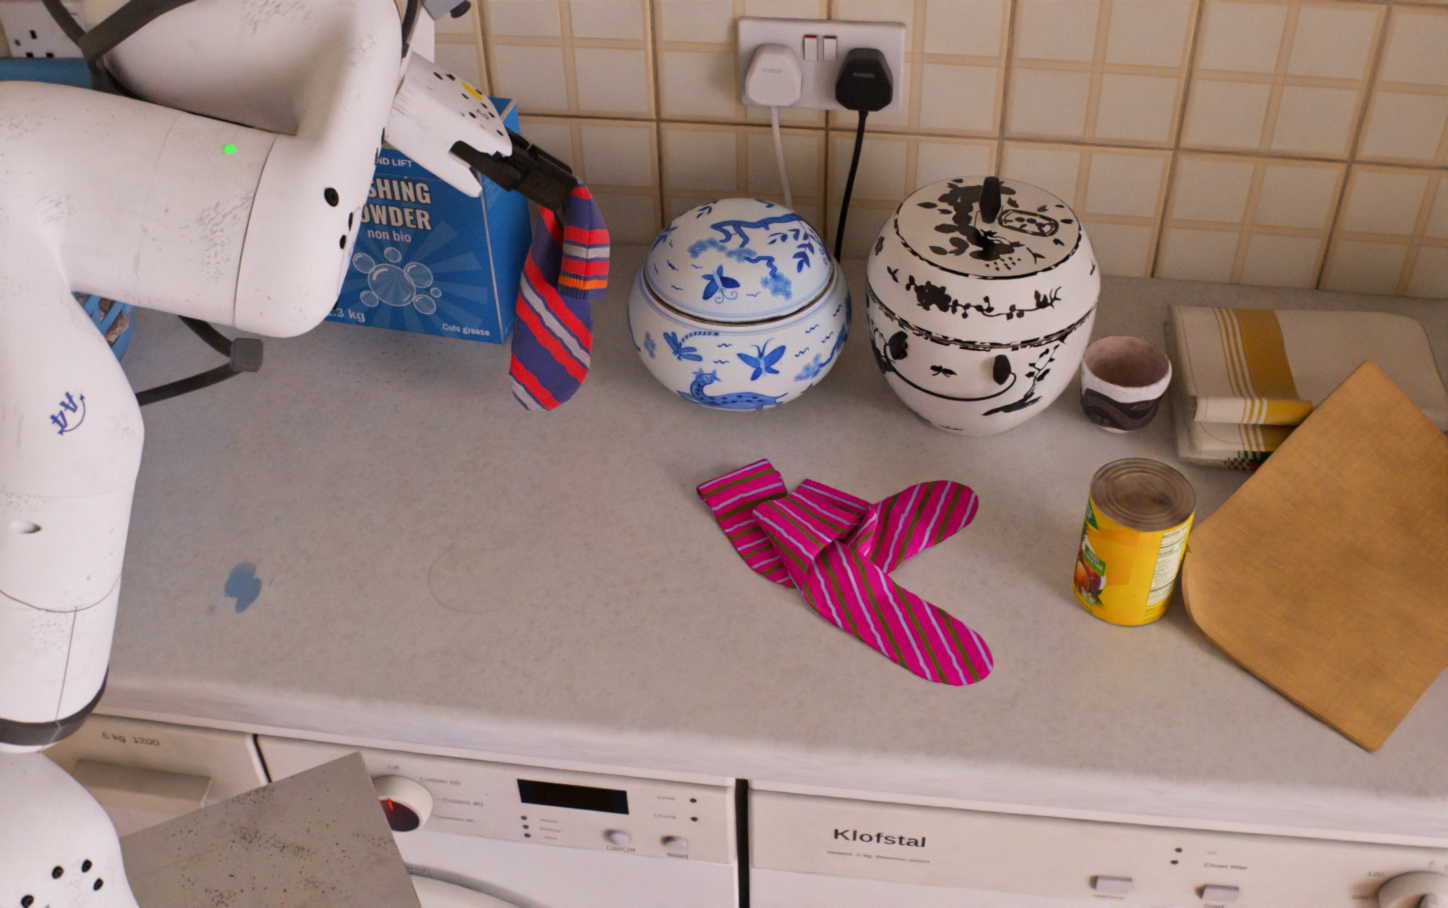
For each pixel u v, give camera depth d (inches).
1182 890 44.99
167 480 50.69
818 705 43.02
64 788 26.03
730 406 50.48
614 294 57.88
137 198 23.81
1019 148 55.09
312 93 26.40
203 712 44.62
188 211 23.98
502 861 49.29
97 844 26.01
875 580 46.17
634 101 56.07
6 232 22.64
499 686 43.80
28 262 22.84
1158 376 50.73
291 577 47.21
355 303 56.16
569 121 57.00
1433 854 42.42
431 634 45.34
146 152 23.97
